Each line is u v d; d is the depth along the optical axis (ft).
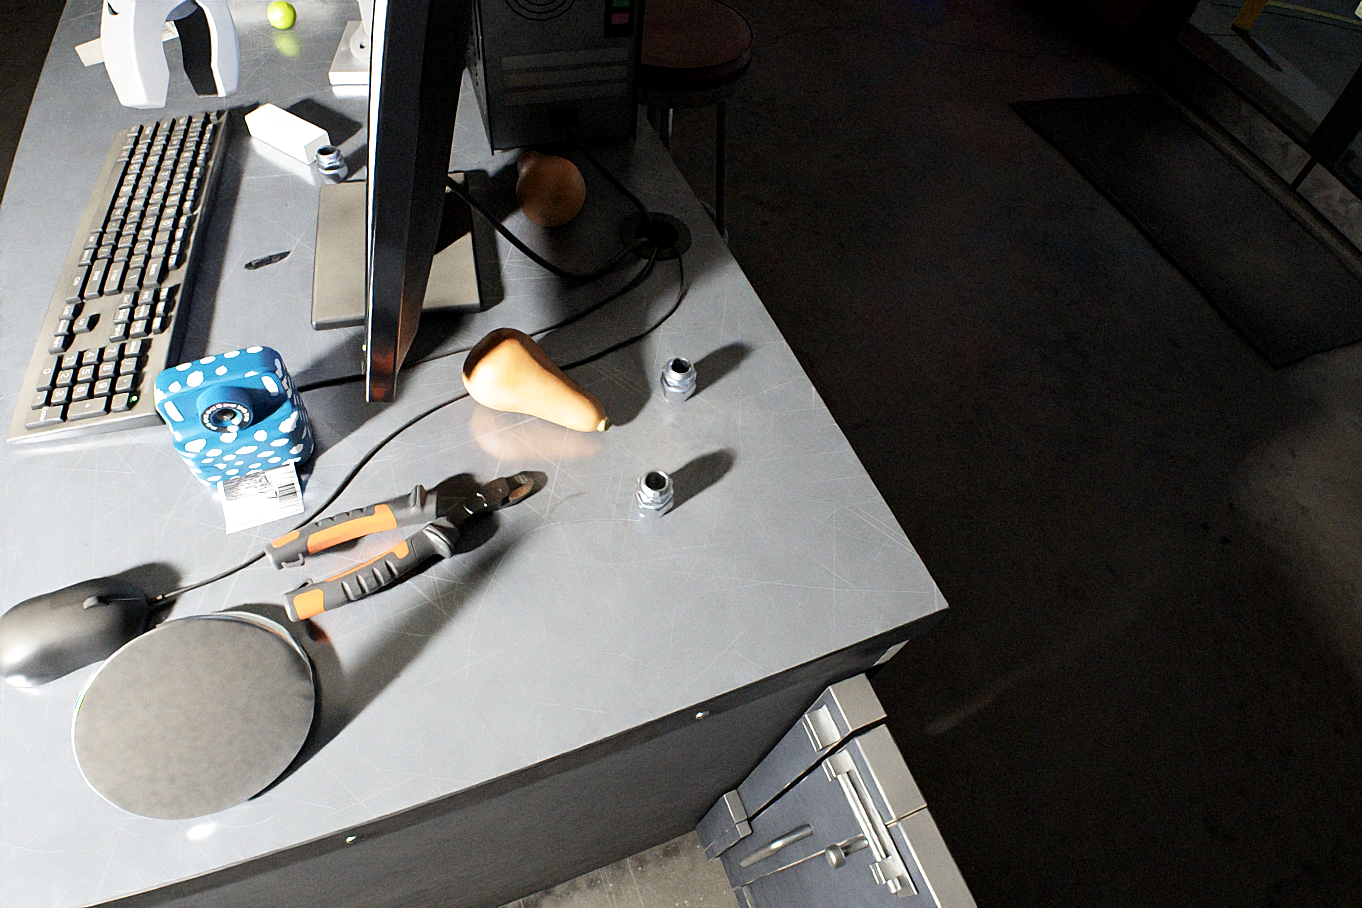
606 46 2.444
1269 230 8.877
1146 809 4.731
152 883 1.307
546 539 1.820
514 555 1.787
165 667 1.236
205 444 1.692
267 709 1.379
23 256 2.186
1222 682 5.308
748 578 1.814
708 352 2.220
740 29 4.790
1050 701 5.120
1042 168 8.972
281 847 1.380
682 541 1.853
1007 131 9.381
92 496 1.751
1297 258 8.612
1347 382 7.428
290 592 1.578
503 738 1.549
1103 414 6.722
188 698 1.272
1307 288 8.275
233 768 1.361
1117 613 5.566
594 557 1.805
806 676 1.814
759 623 1.751
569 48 2.410
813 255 7.544
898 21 10.894
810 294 7.213
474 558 1.773
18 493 1.730
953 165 8.761
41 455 1.798
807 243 7.642
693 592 1.779
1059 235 8.210
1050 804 4.712
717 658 1.694
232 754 1.352
